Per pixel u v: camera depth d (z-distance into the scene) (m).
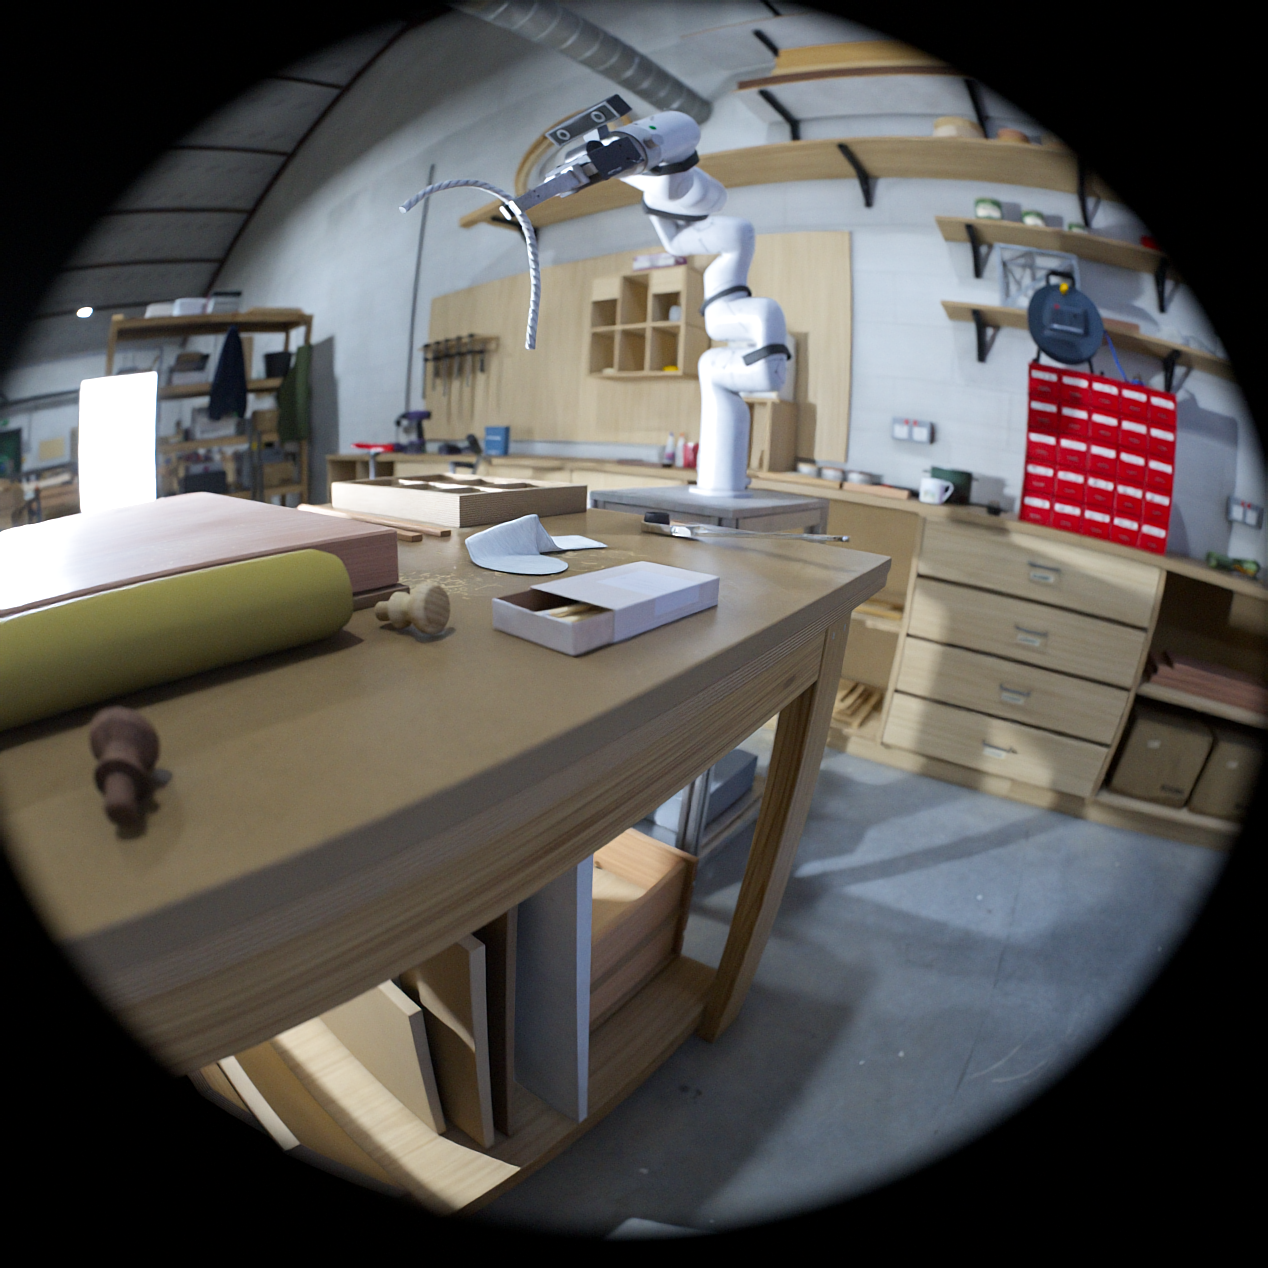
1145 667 1.304
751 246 0.946
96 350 6.525
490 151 2.739
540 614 0.305
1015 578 1.393
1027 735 1.436
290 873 0.138
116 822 0.122
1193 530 1.267
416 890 0.220
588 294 2.580
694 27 1.726
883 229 1.705
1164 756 1.179
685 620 0.365
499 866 0.260
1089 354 1.139
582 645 0.301
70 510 2.838
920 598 1.590
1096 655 1.264
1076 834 1.302
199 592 0.228
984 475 1.767
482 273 2.996
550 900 0.419
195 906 0.112
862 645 2.199
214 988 0.141
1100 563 1.216
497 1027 0.465
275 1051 0.577
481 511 0.685
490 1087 0.510
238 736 0.194
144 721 0.151
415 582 0.427
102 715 0.139
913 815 1.518
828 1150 0.548
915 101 1.278
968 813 1.498
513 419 3.058
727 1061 0.778
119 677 0.193
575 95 2.277
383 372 3.778
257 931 0.130
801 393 2.106
